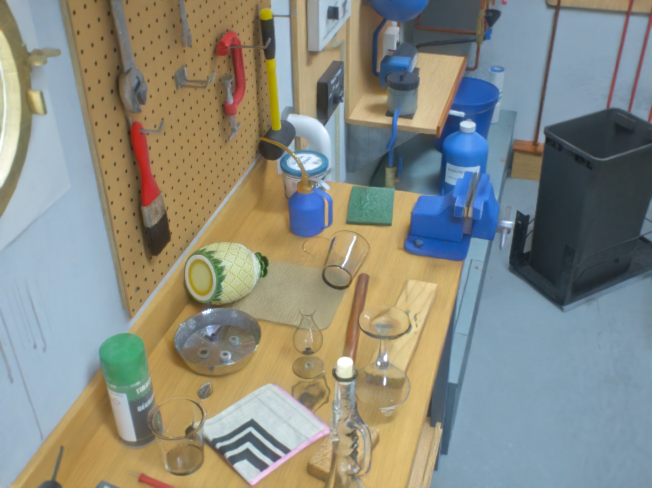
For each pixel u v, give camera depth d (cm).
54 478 89.2
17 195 93.3
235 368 128.9
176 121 128.0
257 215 171.2
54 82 98.2
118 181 112.9
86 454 116.6
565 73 337.8
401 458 115.7
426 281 151.3
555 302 287.4
